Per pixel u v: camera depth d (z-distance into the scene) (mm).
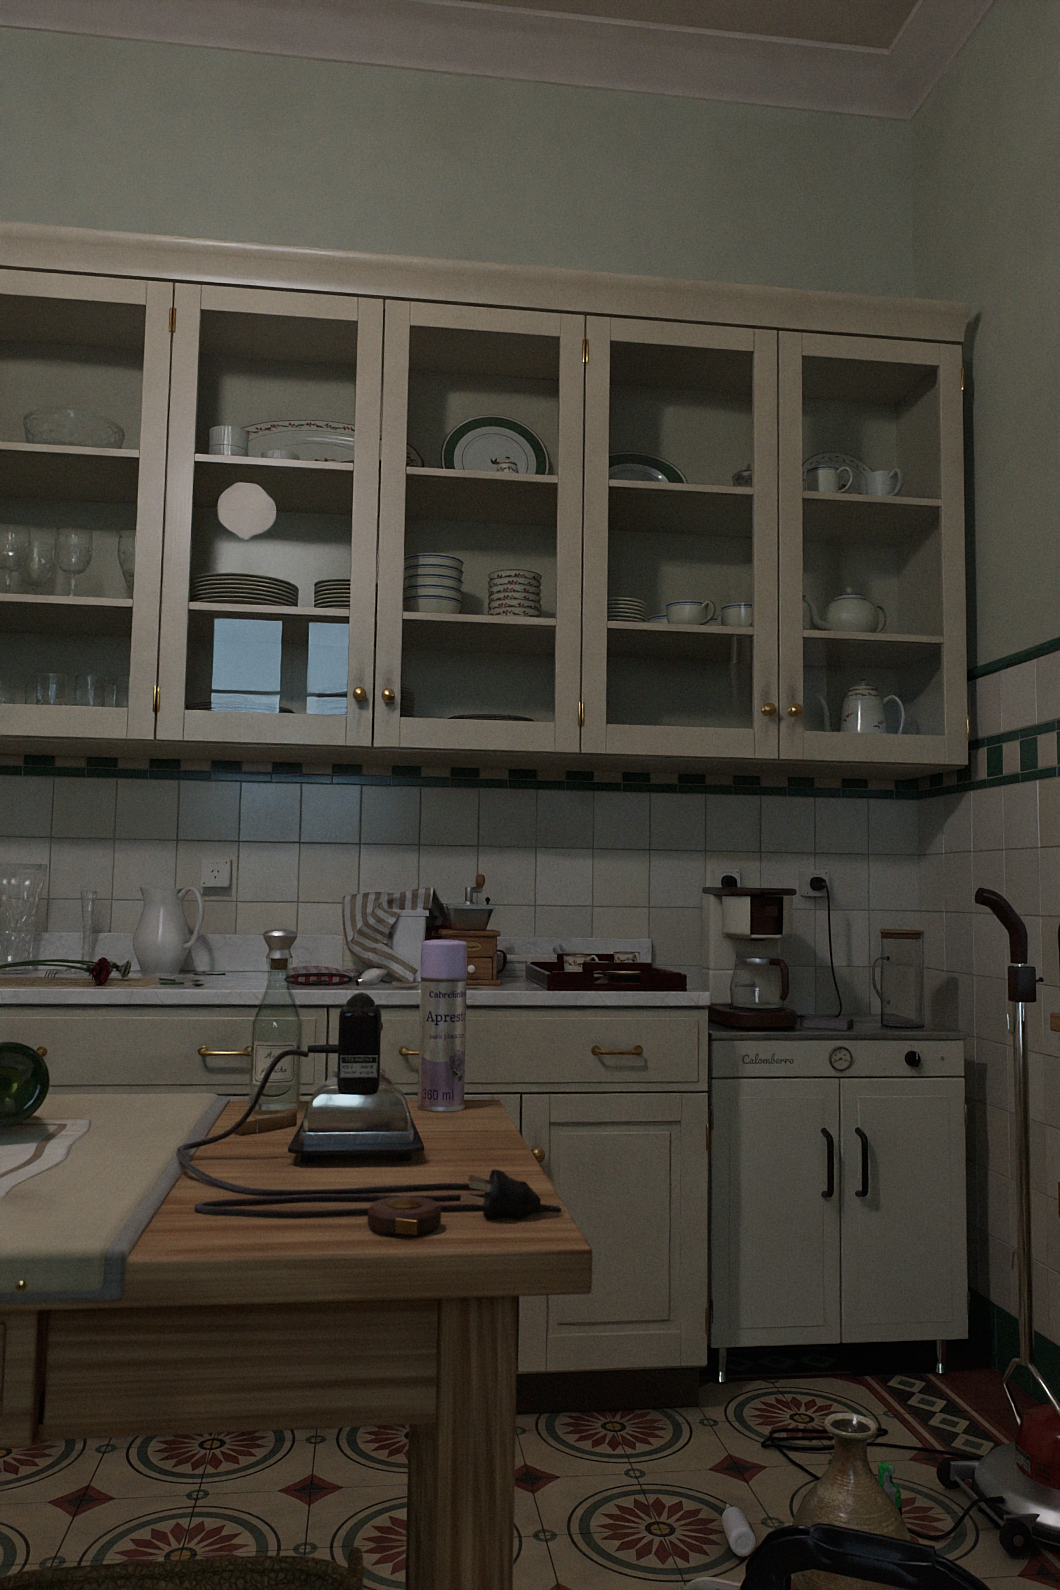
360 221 3197
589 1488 2209
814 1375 2745
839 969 3196
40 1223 916
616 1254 2502
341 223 3190
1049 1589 1908
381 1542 2015
